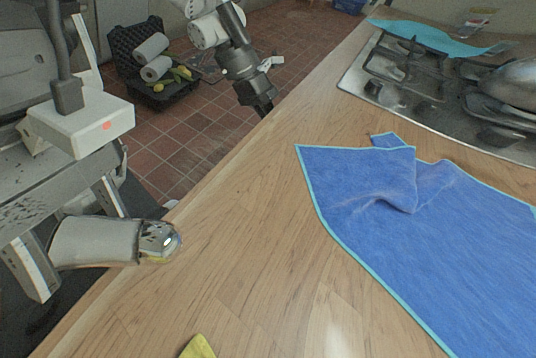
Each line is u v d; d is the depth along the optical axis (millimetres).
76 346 228
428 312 292
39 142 153
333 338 256
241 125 1814
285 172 403
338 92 620
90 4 1686
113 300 245
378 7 1419
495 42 1199
